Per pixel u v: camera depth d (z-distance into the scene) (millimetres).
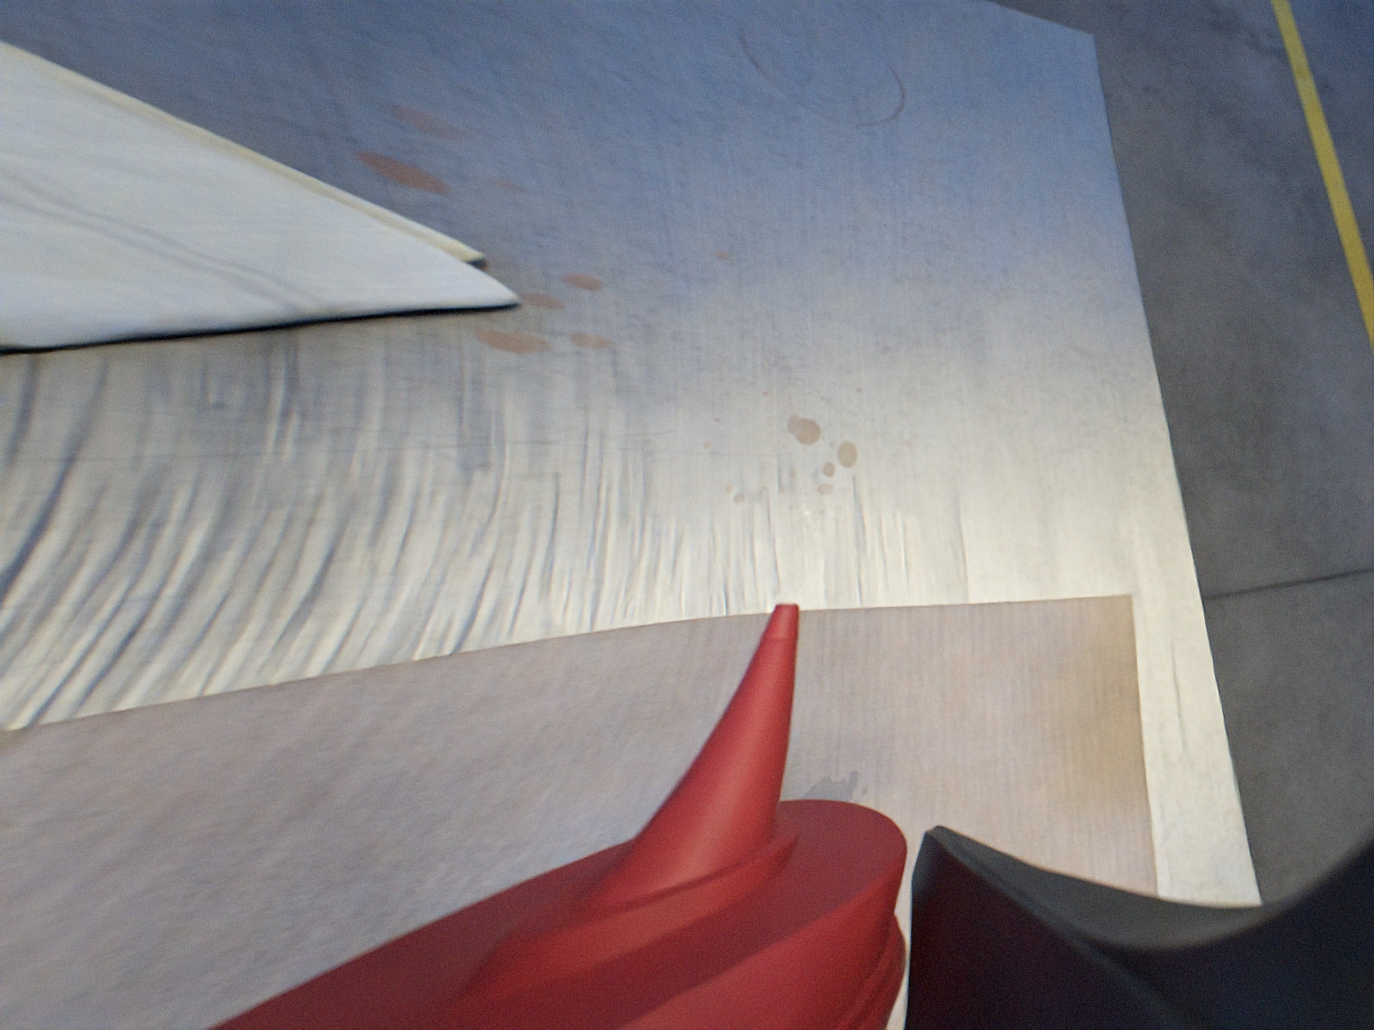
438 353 339
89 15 357
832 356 407
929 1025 95
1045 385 477
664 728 317
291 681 300
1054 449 464
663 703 319
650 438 351
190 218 334
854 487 390
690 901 93
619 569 330
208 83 357
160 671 300
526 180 374
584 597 324
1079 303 515
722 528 350
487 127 378
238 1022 98
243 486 315
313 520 315
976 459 434
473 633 313
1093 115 588
